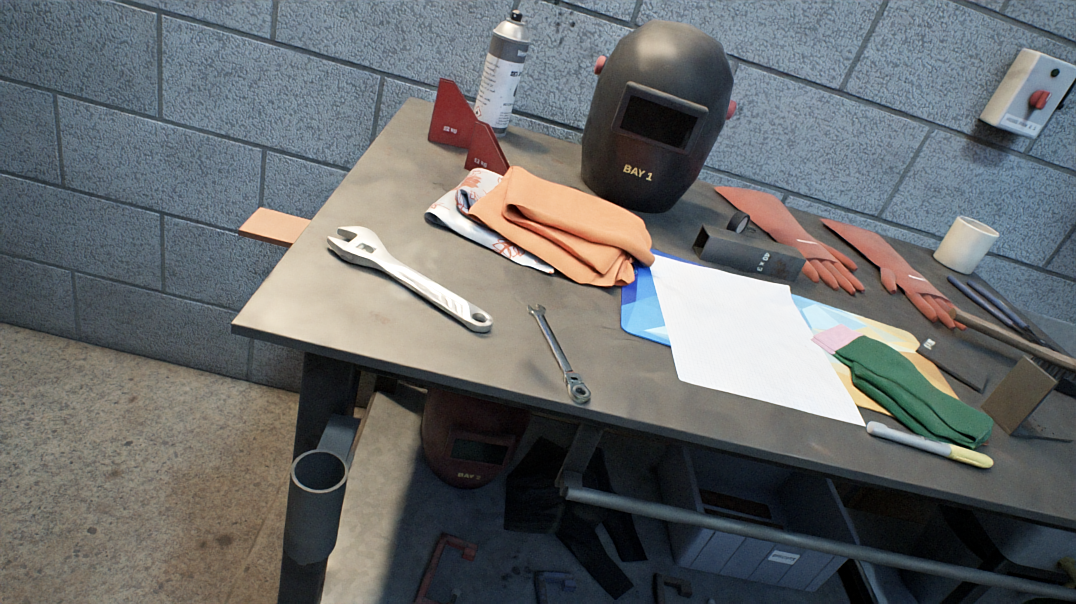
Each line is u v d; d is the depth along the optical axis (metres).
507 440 1.163
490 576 1.132
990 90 1.253
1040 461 0.708
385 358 0.543
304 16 1.215
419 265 0.687
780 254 0.923
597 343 0.656
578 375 0.589
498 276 0.715
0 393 1.432
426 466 1.304
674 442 0.649
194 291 1.544
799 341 0.782
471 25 1.217
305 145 1.348
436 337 0.588
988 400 0.770
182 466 1.416
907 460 0.635
